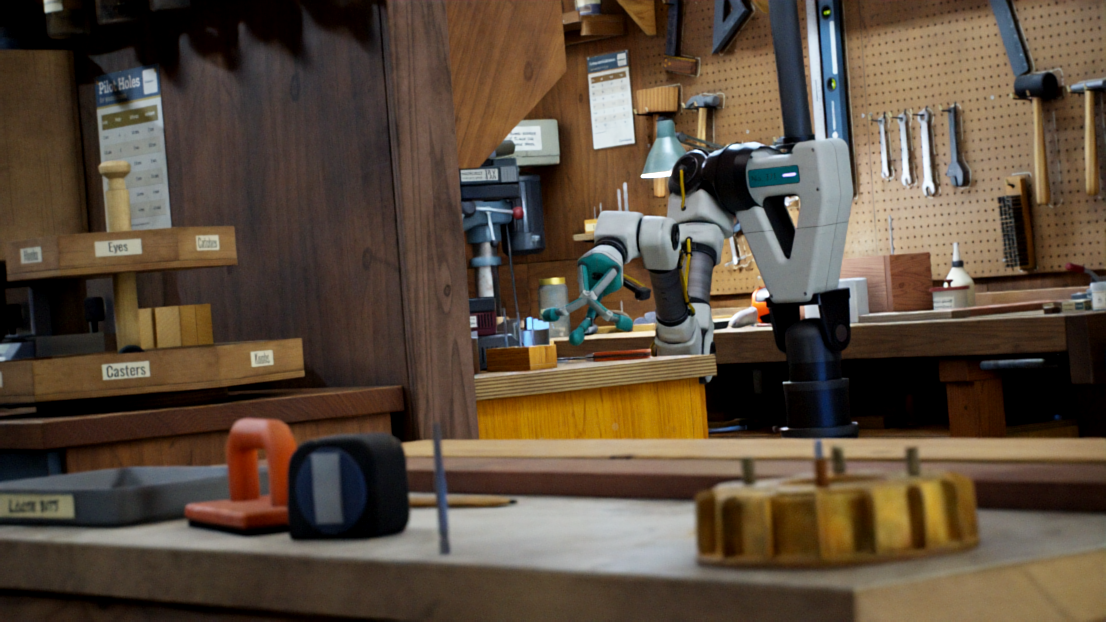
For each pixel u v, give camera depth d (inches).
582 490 79.09
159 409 140.25
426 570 63.59
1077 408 253.10
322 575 67.22
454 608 62.78
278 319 159.22
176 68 166.72
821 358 195.91
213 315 165.11
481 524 72.54
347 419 147.36
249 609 72.85
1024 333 232.62
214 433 142.38
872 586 52.44
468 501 78.36
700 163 200.16
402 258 148.61
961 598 53.81
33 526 84.74
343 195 152.88
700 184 199.83
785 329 198.98
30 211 174.48
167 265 143.68
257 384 161.55
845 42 283.23
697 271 196.84
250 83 160.01
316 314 155.91
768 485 58.66
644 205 312.47
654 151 279.37
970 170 270.28
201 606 74.87
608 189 317.55
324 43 153.43
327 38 153.15
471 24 154.00
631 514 72.10
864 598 52.24
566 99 322.82
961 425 241.90
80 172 176.72
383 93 149.06
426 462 89.21
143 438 139.49
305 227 156.25
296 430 145.39
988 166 268.36
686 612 56.13
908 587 52.96
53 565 78.64
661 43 306.80
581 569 59.15
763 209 197.54
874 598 52.40
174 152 167.58
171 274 168.84
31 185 174.61
